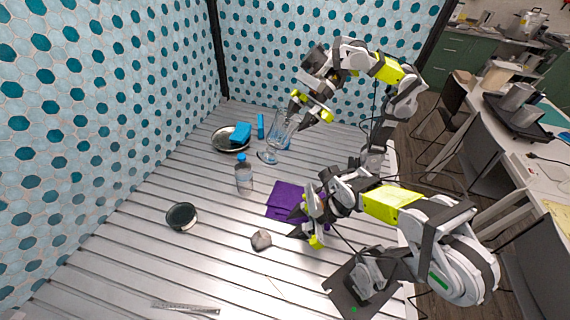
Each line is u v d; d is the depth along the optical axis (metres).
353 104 0.987
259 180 0.772
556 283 0.720
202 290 0.516
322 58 0.519
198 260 0.564
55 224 0.496
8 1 0.344
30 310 0.460
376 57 0.509
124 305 0.482
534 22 2.597
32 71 0.395
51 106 0.436
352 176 0.481
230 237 0.615
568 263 0.692
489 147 1.178
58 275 0.513
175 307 0.487
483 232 1.208
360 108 0.991
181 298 0.501
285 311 0.499
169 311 0.482
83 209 0.553
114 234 0.595
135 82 0.613
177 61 0.753
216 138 0.897
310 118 0.532
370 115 1.002
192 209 0.636
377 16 0.734
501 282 1.375
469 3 2.934
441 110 2.039
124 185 0.661
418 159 2.182
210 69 0.960
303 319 0.491
